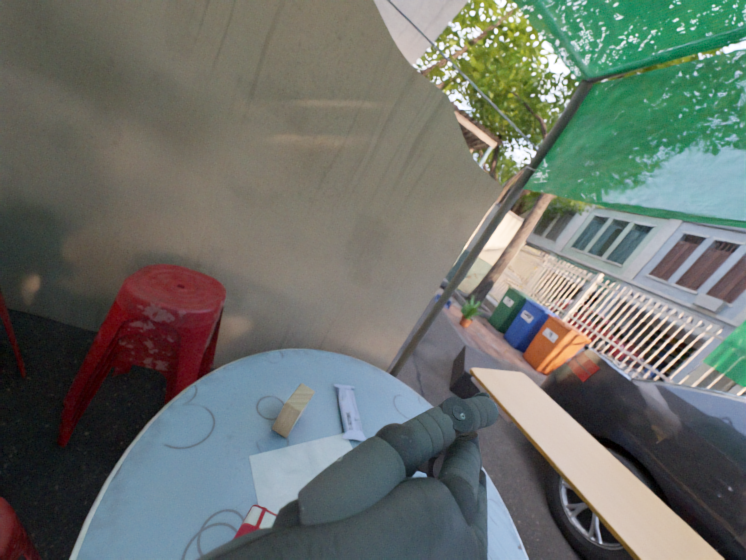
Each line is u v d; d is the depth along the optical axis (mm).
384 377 874
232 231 1159
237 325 1350
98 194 1053
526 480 1946
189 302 873
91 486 848
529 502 1768
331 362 804
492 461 1941
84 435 945
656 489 1455
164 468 395
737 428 1296
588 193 959
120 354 841
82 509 798
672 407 1506
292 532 79
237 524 383
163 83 938
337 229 1240
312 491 91
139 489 362
